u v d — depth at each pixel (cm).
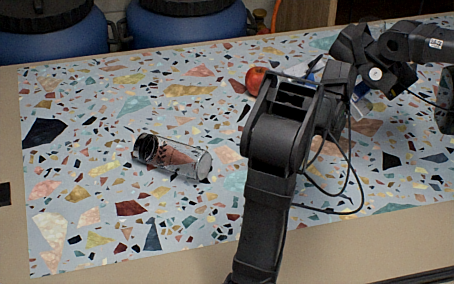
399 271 127.0
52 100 165.2
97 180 143.9
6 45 195.4
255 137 90.1
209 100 166.6
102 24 208.3
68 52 197.2
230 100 166.8
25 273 124.6
